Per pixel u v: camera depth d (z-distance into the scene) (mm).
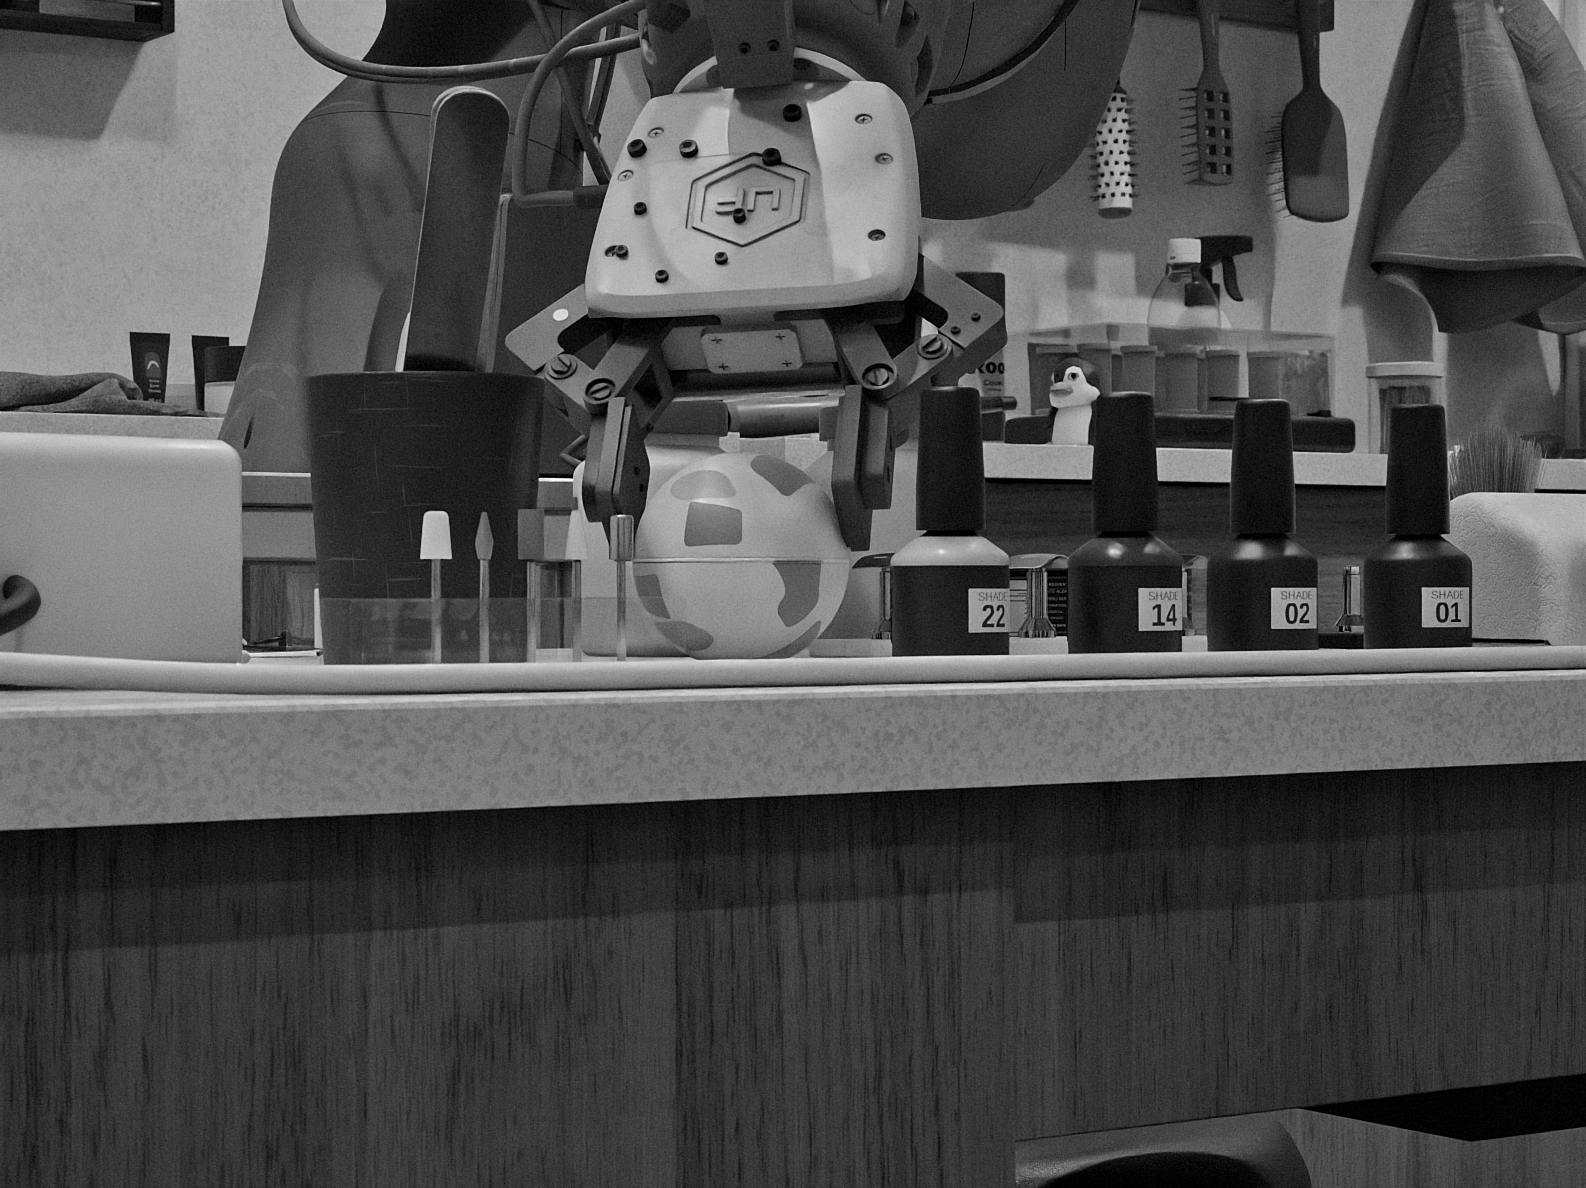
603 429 996
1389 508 1012
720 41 1036
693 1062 793
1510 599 1025
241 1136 728
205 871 724
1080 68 1511
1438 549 1003
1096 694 836
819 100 1046
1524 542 1022
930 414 917
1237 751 862
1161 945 883
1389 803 929
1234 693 862
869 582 1179
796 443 2586
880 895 824
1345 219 3515
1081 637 941
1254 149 3444
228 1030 727
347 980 743
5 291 2696
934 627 908
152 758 695
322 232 1745
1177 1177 1419
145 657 807
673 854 790
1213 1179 1430
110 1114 711
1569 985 969
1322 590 2921
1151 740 846
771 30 1032
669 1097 790
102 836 710
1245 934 900
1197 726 855
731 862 799
